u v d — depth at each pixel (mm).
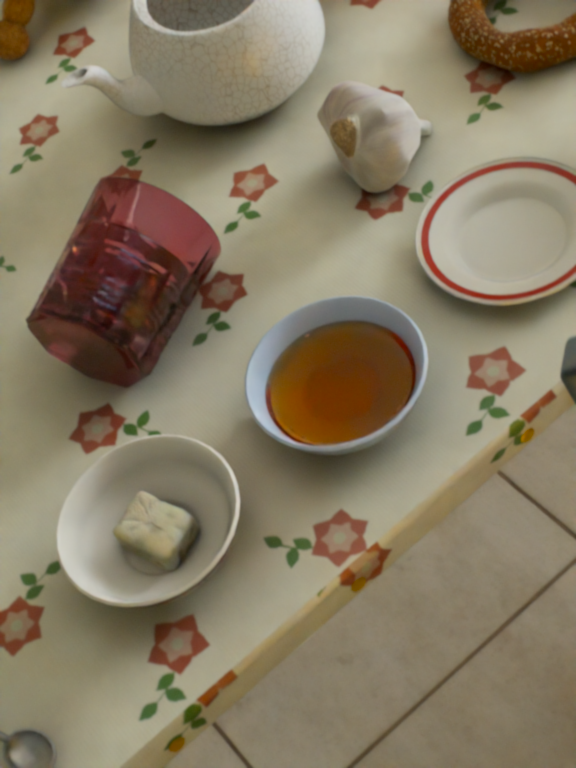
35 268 870
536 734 1384
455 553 1522
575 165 803
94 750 669
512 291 747
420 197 820
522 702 1406
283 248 825
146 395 787
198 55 839
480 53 857
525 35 841
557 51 836
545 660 1425
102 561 716
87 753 669
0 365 830
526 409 716
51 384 810
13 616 725
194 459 727
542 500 1532
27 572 738
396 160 796
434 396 735
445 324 761
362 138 801
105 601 679
